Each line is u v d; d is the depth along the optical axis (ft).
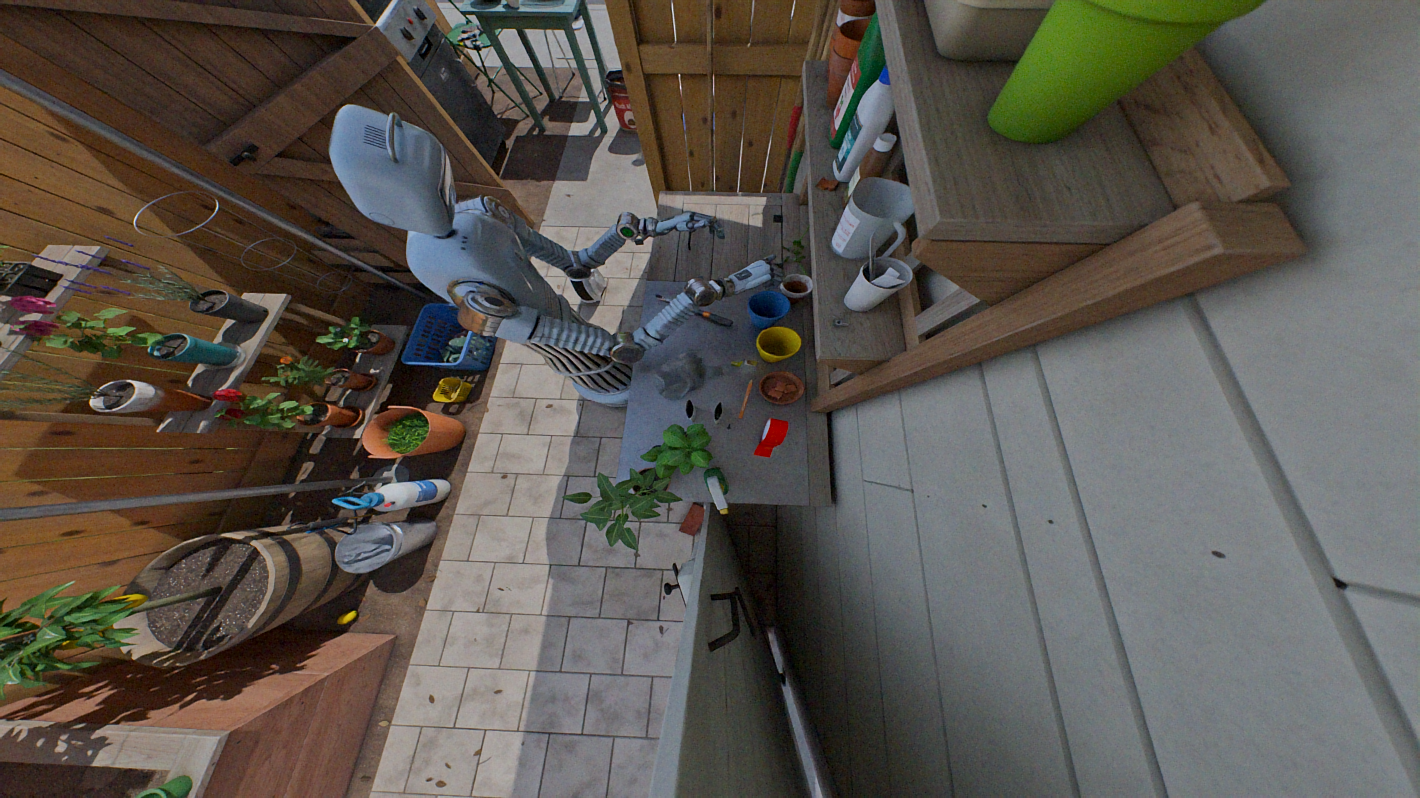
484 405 5.898
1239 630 0.623
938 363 1.236
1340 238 0.542
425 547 5.128
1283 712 0.570
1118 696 0.798
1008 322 0.928
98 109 3.708
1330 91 0.559
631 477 2.020
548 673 4.586
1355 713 0.508
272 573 3.811
